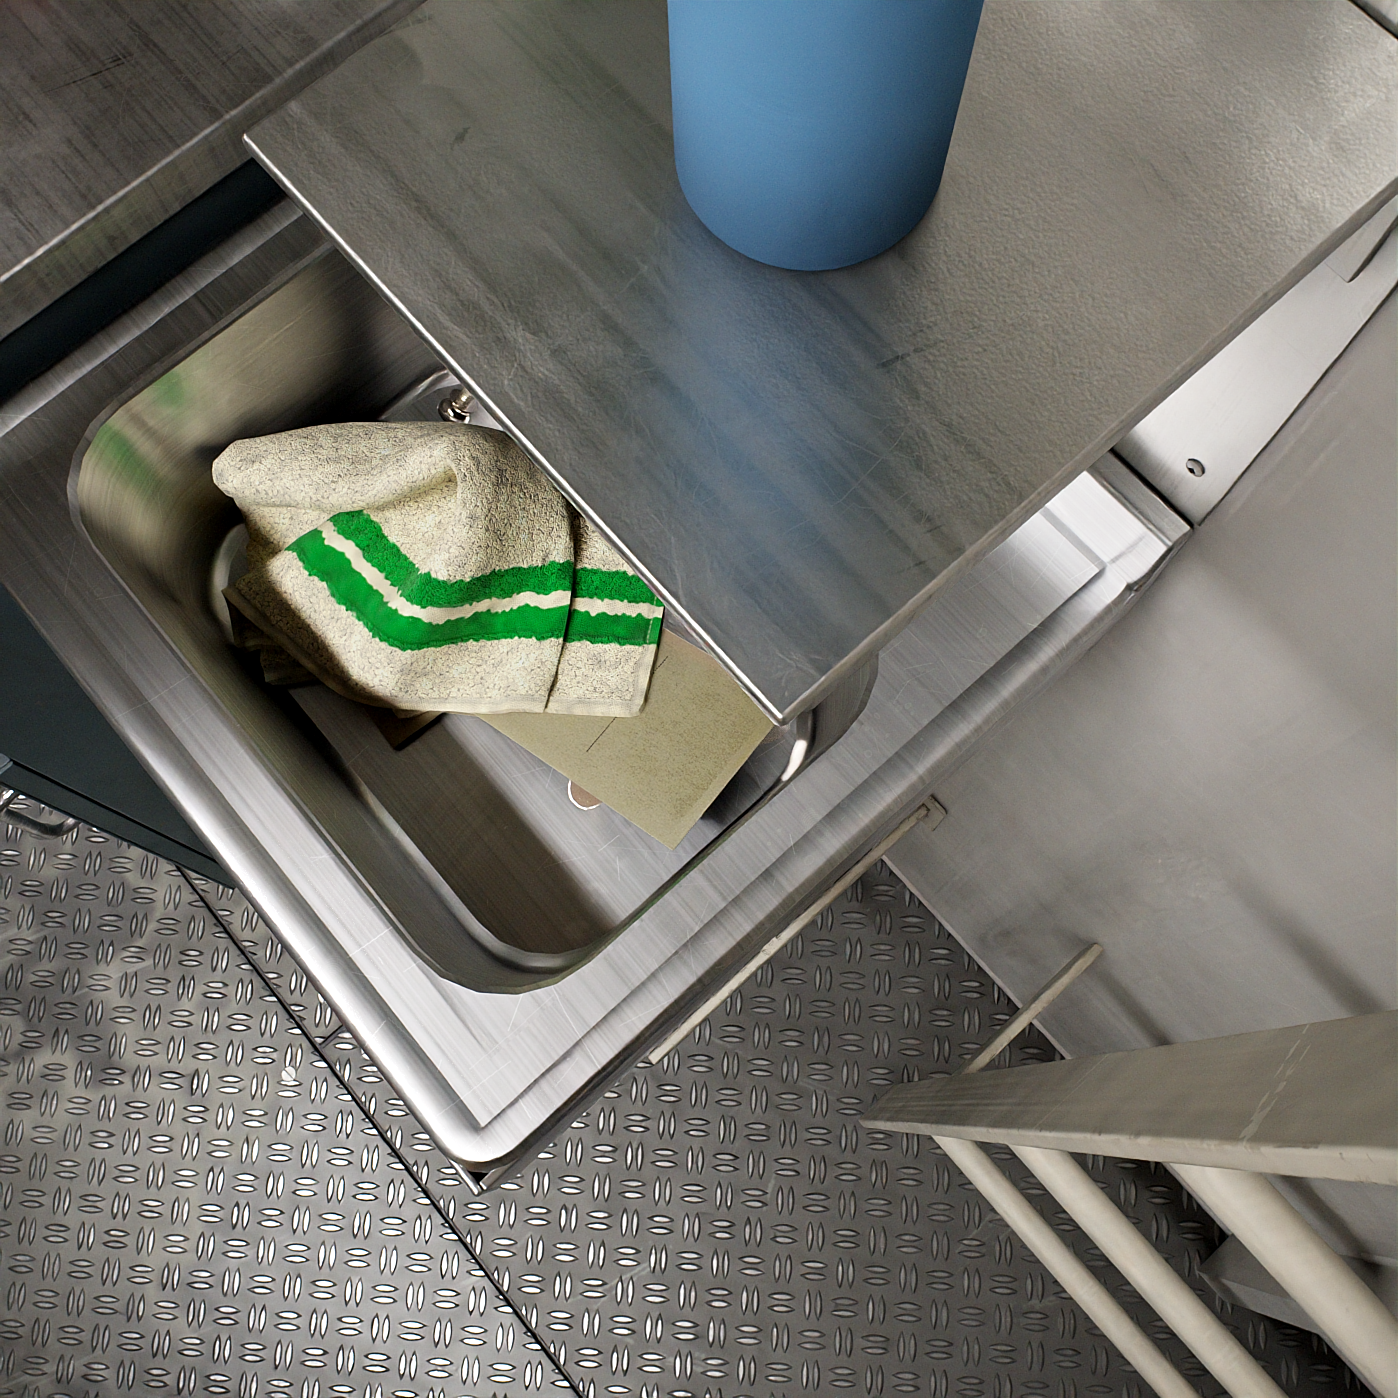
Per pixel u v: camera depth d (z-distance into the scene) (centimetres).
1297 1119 33.9
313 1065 137.0
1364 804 59.0
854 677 61.6
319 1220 132.9
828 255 30.8
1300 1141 32.4
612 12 33.8
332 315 67.7
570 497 30.4
